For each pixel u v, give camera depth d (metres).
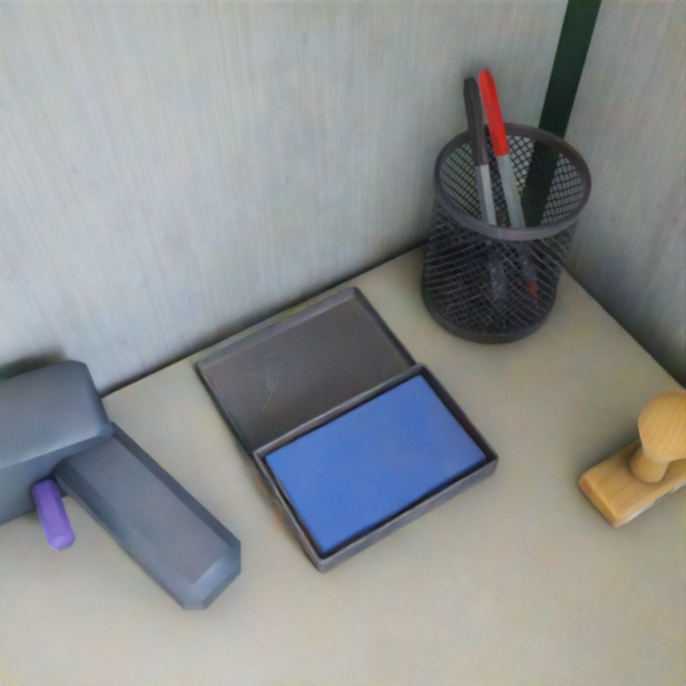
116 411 0.469
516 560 0.415
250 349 0.488
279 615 0.401
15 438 0.389
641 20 0.425
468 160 0.519
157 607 0.404
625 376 0.477
